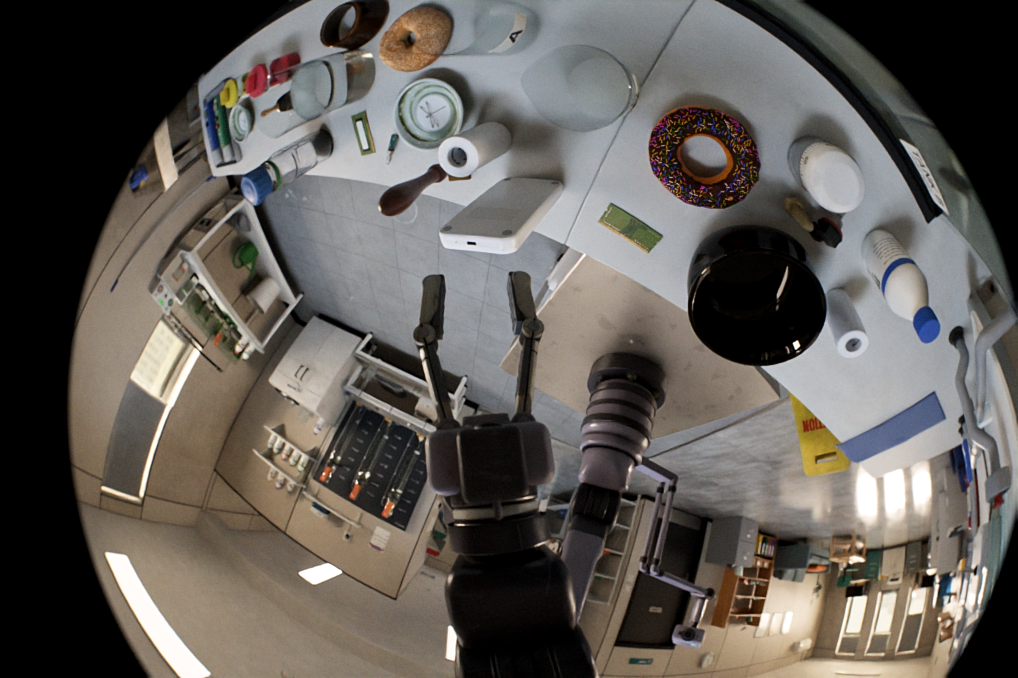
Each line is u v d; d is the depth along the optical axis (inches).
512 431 3.98
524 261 49.54
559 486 198.38
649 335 23.12
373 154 9.79
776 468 80.71
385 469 95.76
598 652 113.27
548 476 4.79
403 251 54.41
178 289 30.56
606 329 24.34
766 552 148.02
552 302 23.66
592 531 19.83
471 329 73.54
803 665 121.34
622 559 138.95
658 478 29.36
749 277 10.40
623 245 12.06
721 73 3.78
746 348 11.28
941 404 7.06
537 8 3.00
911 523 69.94
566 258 36.84
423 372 107.68
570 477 167.81
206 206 27.34
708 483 110.76
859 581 131.77
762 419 63.14
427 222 46.15
